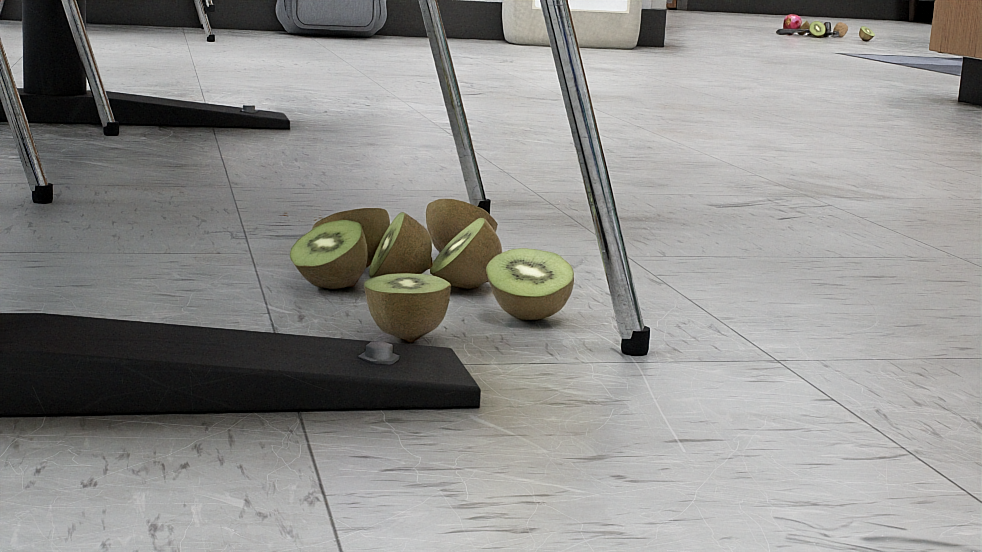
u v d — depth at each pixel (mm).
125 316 925
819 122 2296
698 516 646
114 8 3643
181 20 3686
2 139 1639
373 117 2036
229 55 2927
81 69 1806
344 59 2986
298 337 821
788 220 1404
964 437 777
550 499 657
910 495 687
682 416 786
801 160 1839
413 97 2329
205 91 2246
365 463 689
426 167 1609
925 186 1677
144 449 691
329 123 1943
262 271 1069
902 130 2248
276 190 1411
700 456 725
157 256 1099
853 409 816
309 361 777
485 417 766
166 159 1563
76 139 1671
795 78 3152
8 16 3592
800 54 4001
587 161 868
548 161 1707
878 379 878
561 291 948
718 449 736
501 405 788
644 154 1813
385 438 725
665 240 1271
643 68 3193
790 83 3013
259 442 709
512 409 782
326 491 651
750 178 1662
